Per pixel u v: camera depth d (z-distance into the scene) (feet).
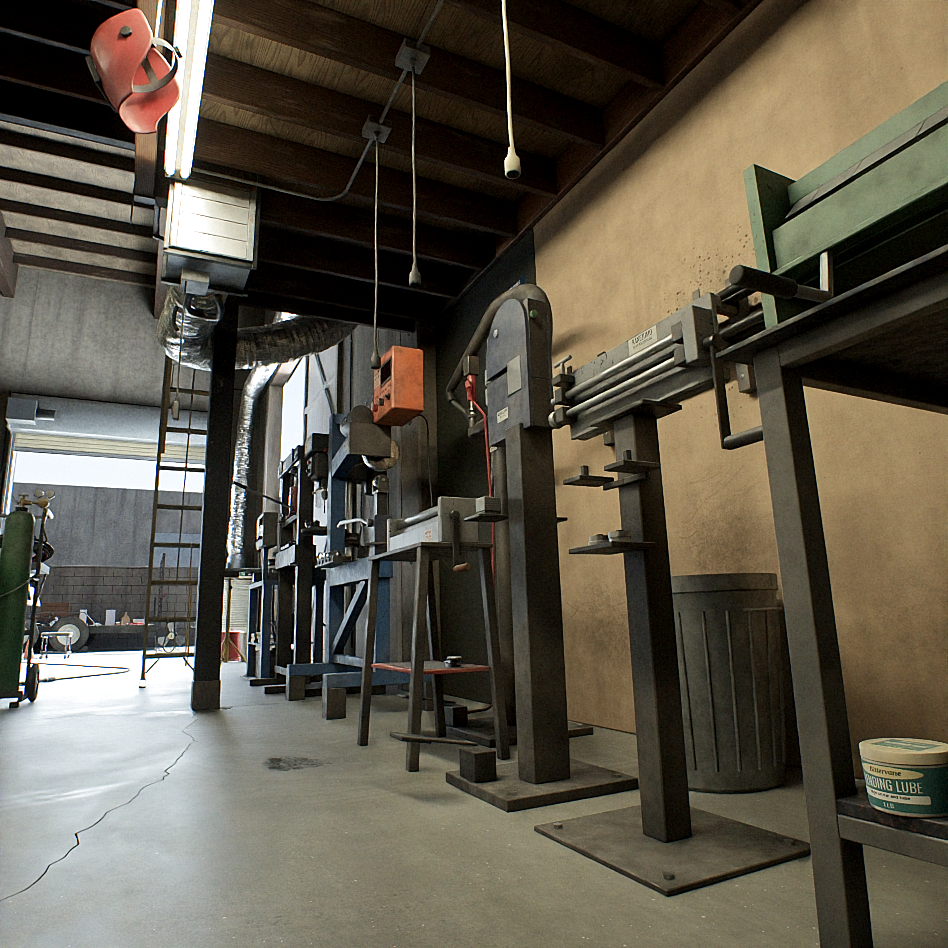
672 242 8.730
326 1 8.196
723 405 4.302
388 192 11.259
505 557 9.653
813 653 3.091
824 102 6.758
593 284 10.284
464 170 10.473
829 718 3.017
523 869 4.163
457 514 7.729
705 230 8.201
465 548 7.919
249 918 3.532
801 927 3.222
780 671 6.092
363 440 11.983
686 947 3.087
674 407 5.014
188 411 38.148
